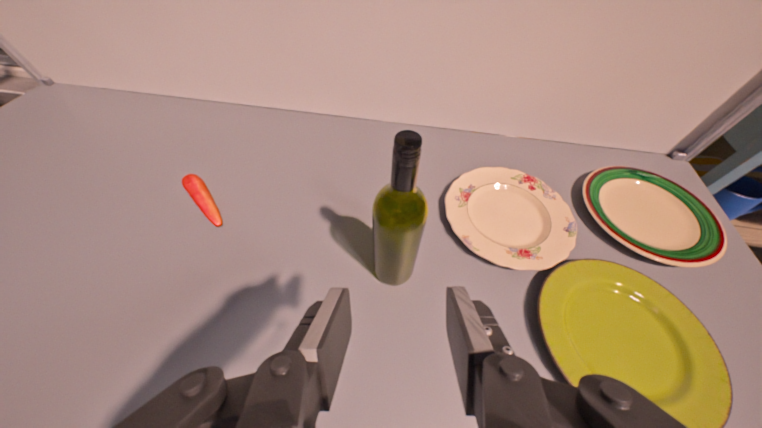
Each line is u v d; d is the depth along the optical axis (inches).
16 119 29.06
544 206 22.59
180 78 29.95
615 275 18.91
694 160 52.41
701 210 22.39
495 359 2.57
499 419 2.01
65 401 14.84
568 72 23.15
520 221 22.14
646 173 24.72
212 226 21.62
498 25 21.29
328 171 25.42
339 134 28.62
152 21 25.44
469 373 2.81
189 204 22.86
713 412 14.36
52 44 29.15
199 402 2.27
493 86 25.11
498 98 25.94
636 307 18.09
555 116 26.44
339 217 22.37
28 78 82.56
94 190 23.55
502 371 2.38
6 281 18.69
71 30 27.50
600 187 23.92
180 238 20.93
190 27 25.31
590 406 2.08
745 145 34.88
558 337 16.44
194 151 26.67
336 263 19.95
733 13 18.56
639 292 18.29
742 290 19.32
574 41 21.31
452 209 22.03
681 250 20.37
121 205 22.66
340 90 27.96
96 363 15.92
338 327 3.59
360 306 18.15
